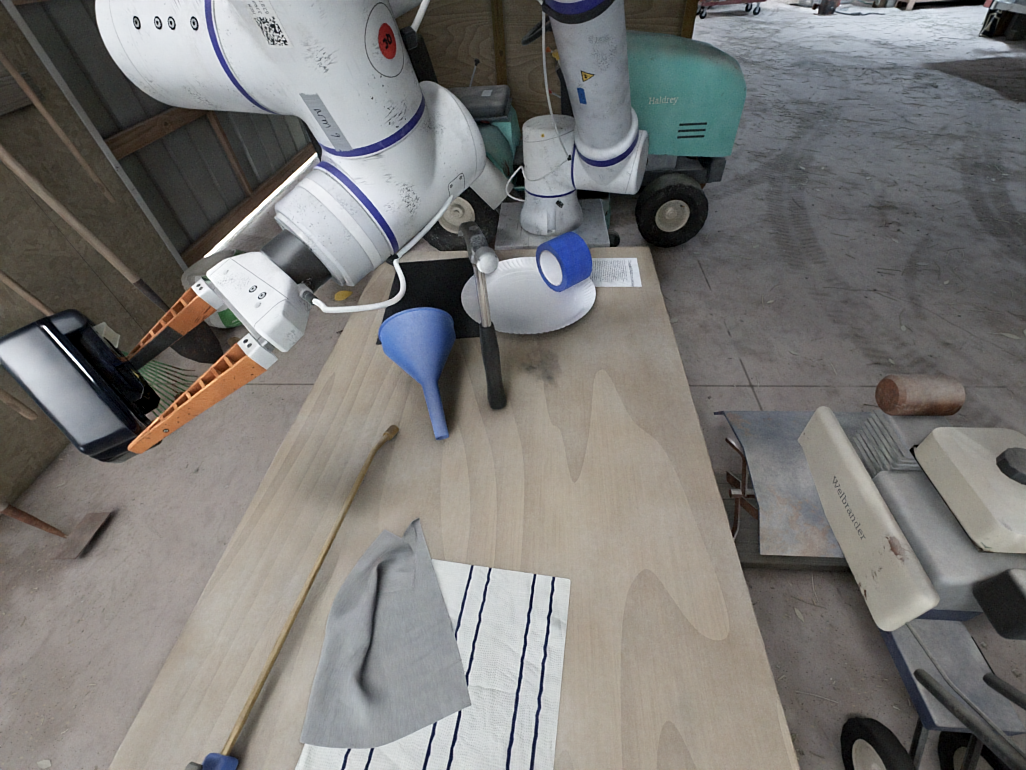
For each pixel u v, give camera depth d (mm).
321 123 345
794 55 5743
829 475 1031
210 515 1535
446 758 450
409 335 738
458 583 571
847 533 967
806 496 1073
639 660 500
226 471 1662
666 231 2517
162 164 2546
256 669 518
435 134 401
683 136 2358
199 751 468
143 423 350
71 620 1316
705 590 548
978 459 751
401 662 512
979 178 2962
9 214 1606
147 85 380
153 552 1452
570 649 512
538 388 807
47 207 1726
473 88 2576
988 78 4512
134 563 1429
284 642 536
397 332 739
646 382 800
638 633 519
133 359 402
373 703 480
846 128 3774
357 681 489
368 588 552
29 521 1407
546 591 558
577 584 562
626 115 1006
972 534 731
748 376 1835
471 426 754
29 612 1341
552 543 602
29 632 1300
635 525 612
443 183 423
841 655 1135
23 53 1648
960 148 3328
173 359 2151
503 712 474
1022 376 1743
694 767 435
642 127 2336
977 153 3246
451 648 518
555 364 848
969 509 736
